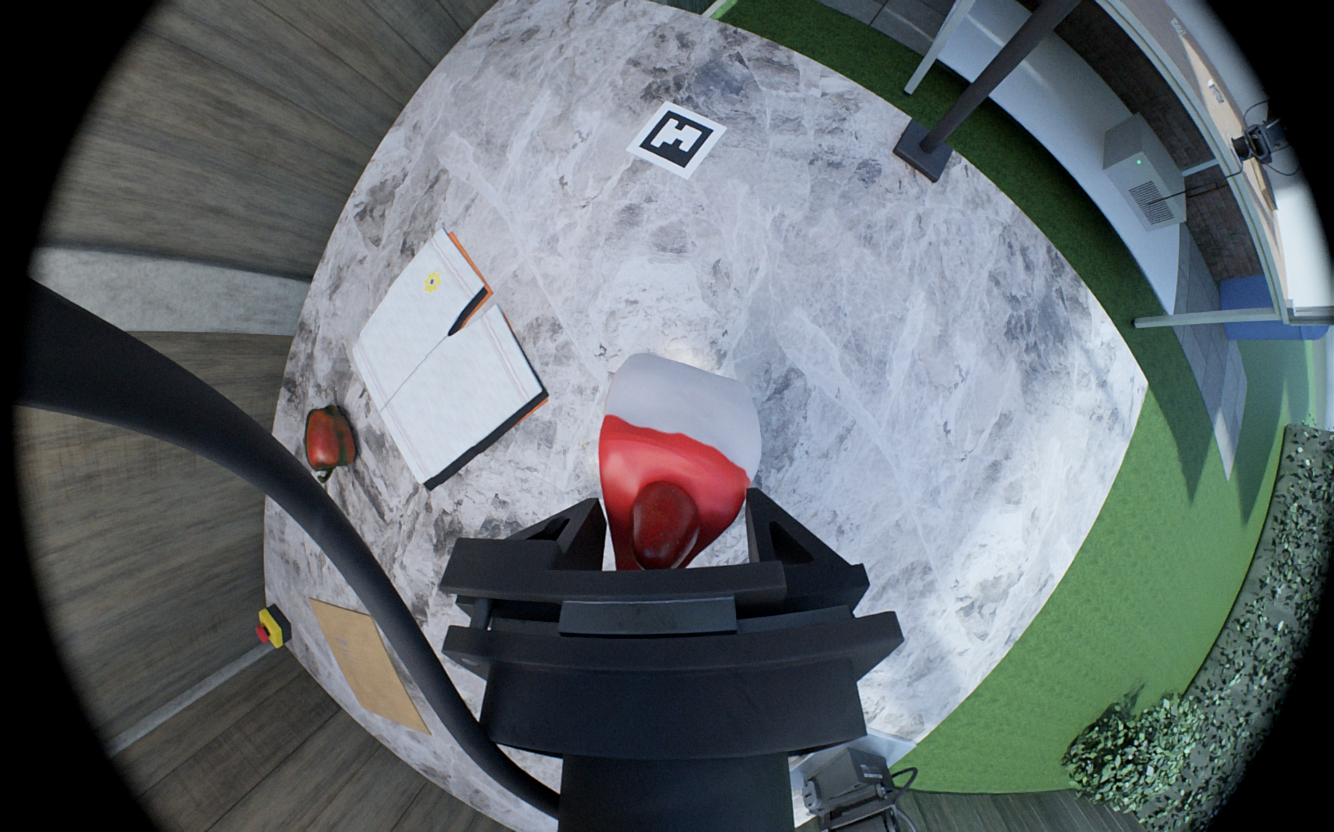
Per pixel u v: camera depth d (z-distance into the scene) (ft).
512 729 0.192
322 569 1.495
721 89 1.102
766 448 1.216
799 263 1.149
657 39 1.092
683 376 0.558
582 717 0.202
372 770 1.605
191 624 0.945
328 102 0.942
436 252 1.223
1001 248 1.062
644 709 0.206
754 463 0.487
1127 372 1.022
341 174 1.295
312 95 0.835
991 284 1.083
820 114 1.080
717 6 3.121
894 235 1.107
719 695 0.211
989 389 1.122
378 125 1.306
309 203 1.213
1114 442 1.062
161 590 0.715
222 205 0.726
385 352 1.282
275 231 1.102
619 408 0.484
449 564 0.287
